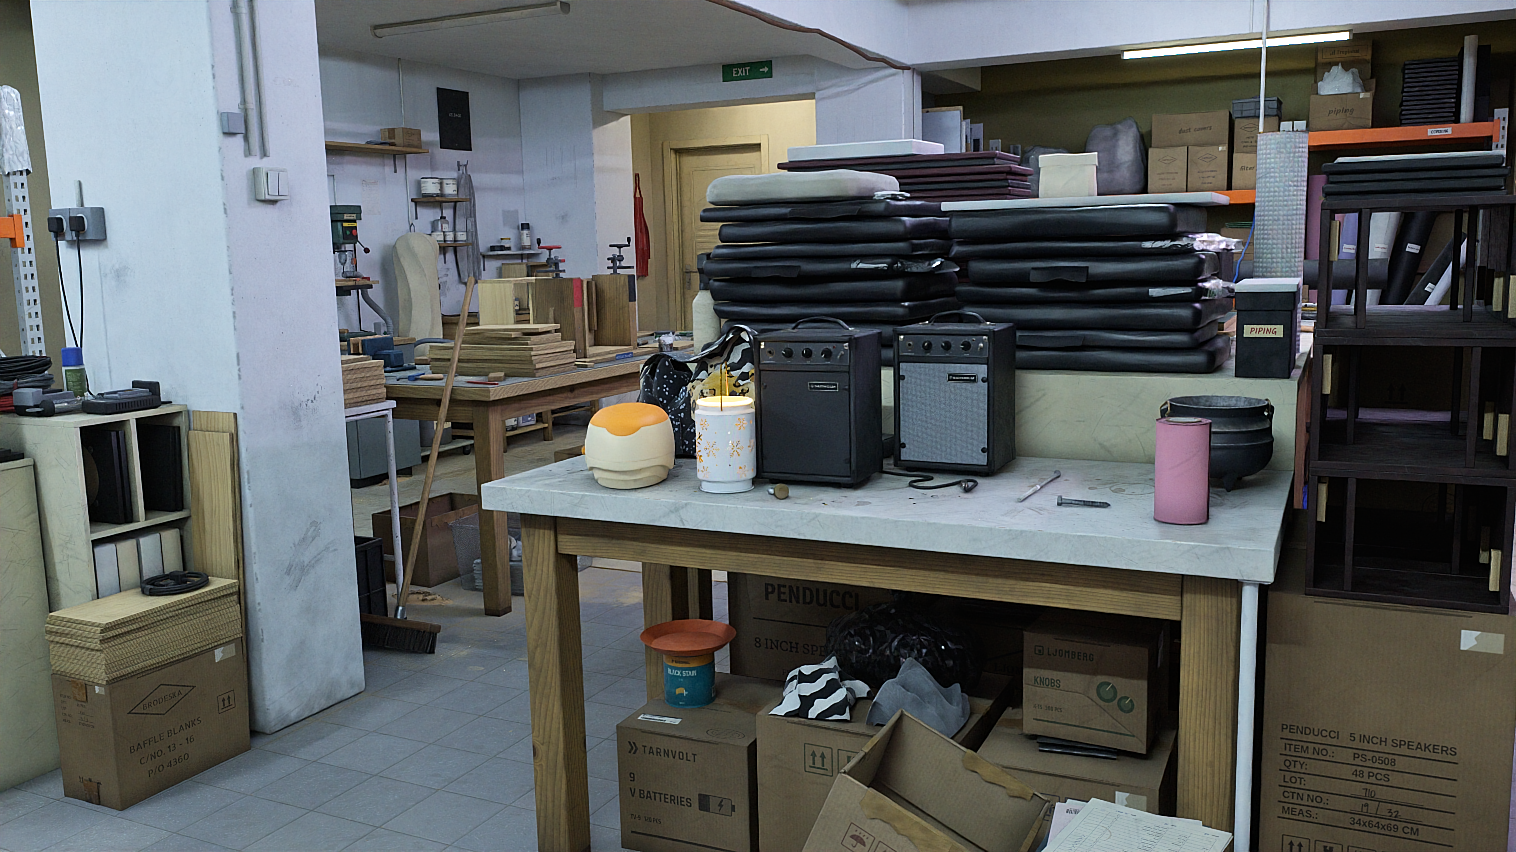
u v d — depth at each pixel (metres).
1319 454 1.880
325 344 3.283
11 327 5.290
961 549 1.925
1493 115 7.381
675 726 2.479
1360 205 1.757
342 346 6.337
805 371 2.206
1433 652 1.795
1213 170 7.598
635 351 4.959
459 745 3.079
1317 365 1.812
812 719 2.295
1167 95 8.183
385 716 3.284
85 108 3.147
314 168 3.224
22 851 2.583
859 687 2.379
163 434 3.110
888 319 2.649
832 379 2.183
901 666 2.383
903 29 7.219
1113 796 2.049
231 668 3.022
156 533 3.061
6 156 4.603
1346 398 2.443
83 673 2.749
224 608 2.994
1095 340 2.490
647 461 2.232
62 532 2.911
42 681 2.956
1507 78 7.324
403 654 3.786
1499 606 1.750
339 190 6.963
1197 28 6.580
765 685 2.699
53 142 3.221
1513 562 4.502
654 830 2.494
